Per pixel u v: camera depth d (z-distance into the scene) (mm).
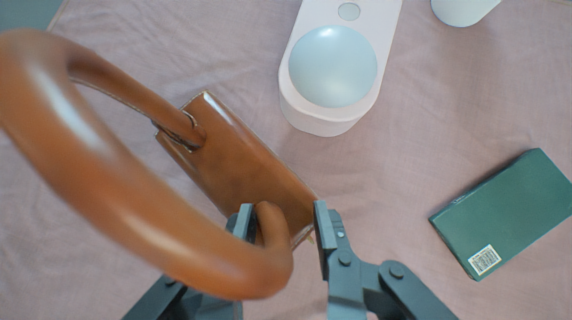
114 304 250
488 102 279
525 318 234
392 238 253
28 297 254
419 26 302
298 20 215
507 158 265
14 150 288
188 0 322
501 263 234
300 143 277
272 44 304
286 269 57
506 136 270
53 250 263
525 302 237
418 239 252
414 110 280
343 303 71
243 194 144
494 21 299
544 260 243
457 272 244
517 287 239
